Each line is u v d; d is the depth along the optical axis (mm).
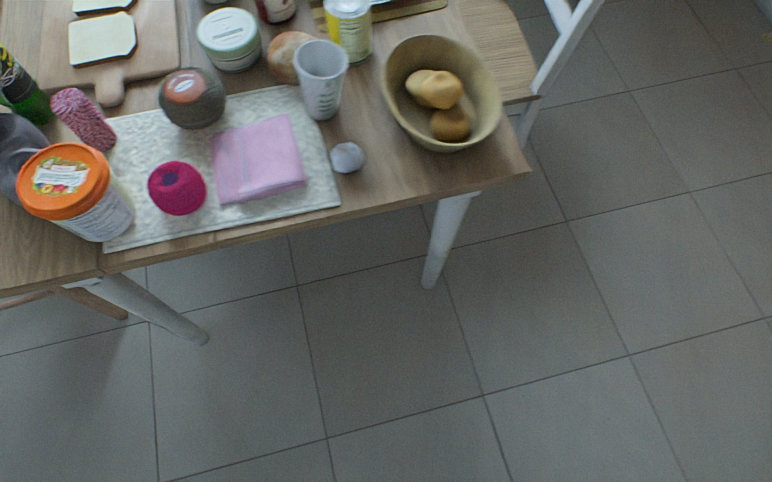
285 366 1361
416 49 799
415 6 901
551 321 1417
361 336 1397
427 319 1418
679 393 1335
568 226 1547
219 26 802
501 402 1323
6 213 721
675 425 1301
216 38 790
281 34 801
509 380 1347
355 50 815
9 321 1411
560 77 1802
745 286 1467
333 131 786
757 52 1858
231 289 1454
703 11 1948
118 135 775
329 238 1525
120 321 1412
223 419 1302
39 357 1368
